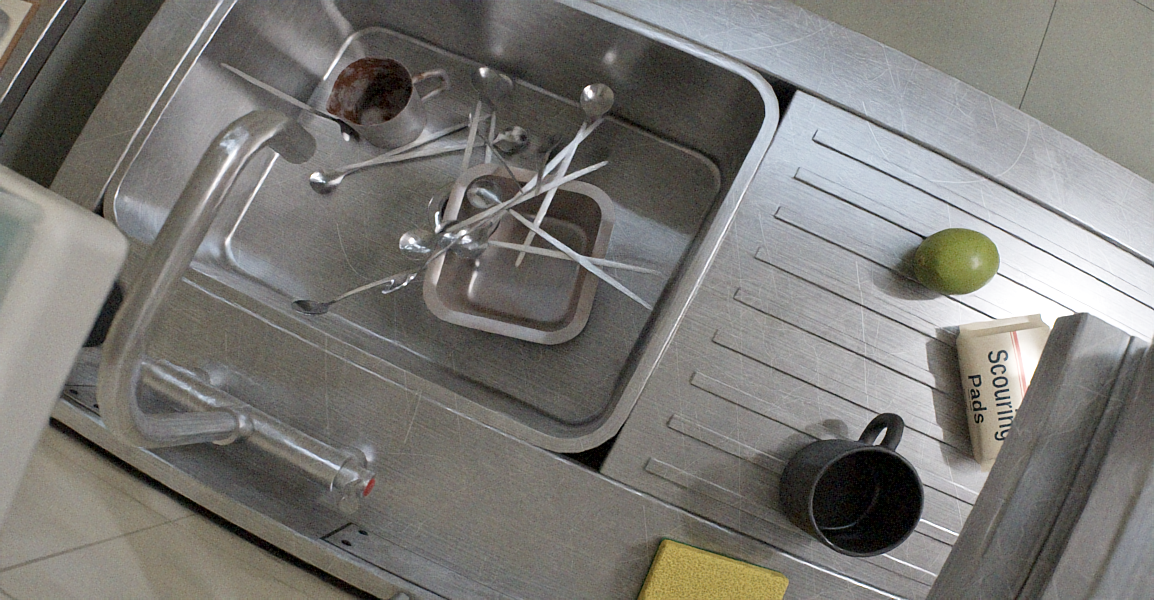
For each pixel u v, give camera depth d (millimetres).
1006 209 671
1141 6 1633
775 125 676
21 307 159
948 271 607
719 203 742
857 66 682
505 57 885
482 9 774
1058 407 229
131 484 541
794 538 636
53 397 182
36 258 160
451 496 636
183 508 551
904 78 681
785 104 822
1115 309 660
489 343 899
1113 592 164
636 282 908
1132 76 1609
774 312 656
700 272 660
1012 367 610
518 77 933
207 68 710
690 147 922
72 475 495
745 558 630
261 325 653
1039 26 1621
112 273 185
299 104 835
